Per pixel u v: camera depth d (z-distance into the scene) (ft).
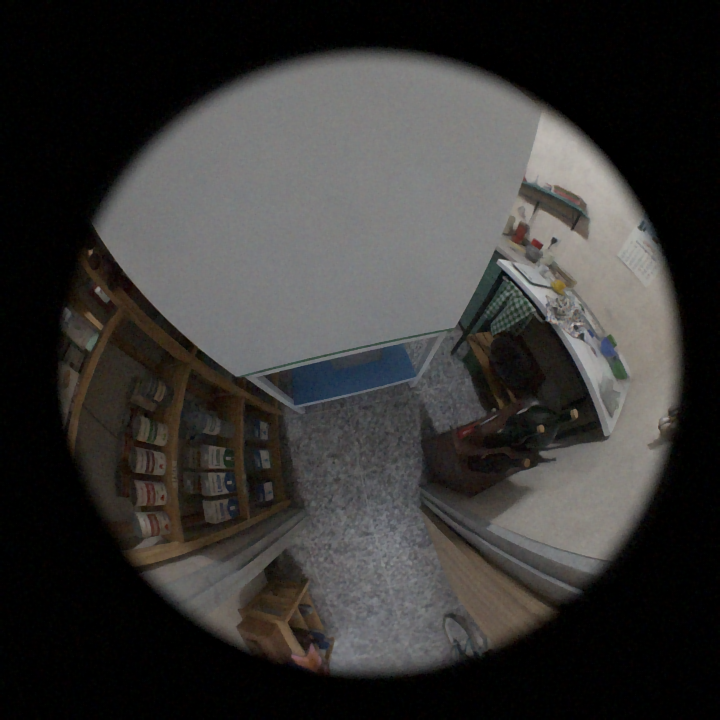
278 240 0.755
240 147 0.249
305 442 3.492
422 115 0.265
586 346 1.240
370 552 2.269
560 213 1.550
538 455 1.773
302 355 1.782
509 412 2.115
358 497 2.925
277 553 1.320
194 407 1.713
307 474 3.137
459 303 1.672
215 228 0.528
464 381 4.204
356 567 2.060
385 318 1.627
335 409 3.891
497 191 0.628
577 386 2.398
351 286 1.209
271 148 0.319
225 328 1.129
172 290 0.644
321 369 3.557
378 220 0.812
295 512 2.454
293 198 0.582
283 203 0.586
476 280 1.404
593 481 0.468
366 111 0.252
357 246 0.940
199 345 1.141
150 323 0.811
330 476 3.141
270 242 0.746
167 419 1.009
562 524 0.393
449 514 1.647
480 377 4.251
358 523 2.629
